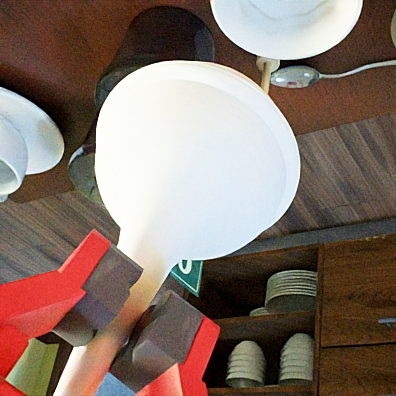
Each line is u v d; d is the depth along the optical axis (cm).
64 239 261.8
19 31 59.8
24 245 272.0
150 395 13.7
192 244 17.3
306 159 193.0
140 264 15.6
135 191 17.2
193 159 16.9
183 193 16.9
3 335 11.1
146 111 17.5
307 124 64.9
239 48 57.5
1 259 287.7
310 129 65.5
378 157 187.2
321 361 191.1
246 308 264.4
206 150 16.9
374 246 202.1
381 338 185.0
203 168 16.9
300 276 223.0
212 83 17.7
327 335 194.5
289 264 226.2
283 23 51.1
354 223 219.3
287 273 228.9
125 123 17.7
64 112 69.1
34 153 74.5
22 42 61.0
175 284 283.0
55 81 65.0
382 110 61.6
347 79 58.8
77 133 72.0
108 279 13.4
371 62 56.6
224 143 17.0
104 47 59.9
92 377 13.6
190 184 16.9
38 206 241.7
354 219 217.2
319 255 211.3
